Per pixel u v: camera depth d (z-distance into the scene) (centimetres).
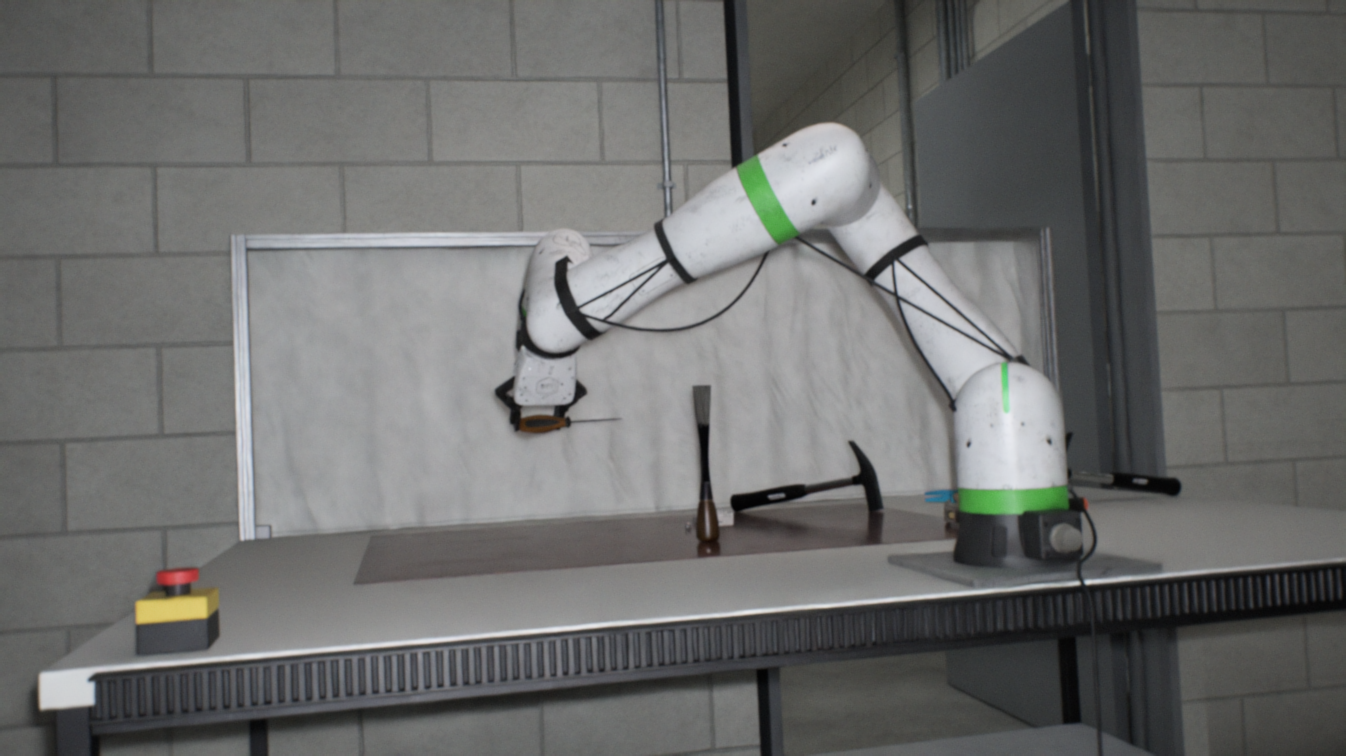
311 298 239.1
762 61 640.0
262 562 189.2
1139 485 228.2
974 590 128.1
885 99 559.3
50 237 246.9
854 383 267.2
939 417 271.5
